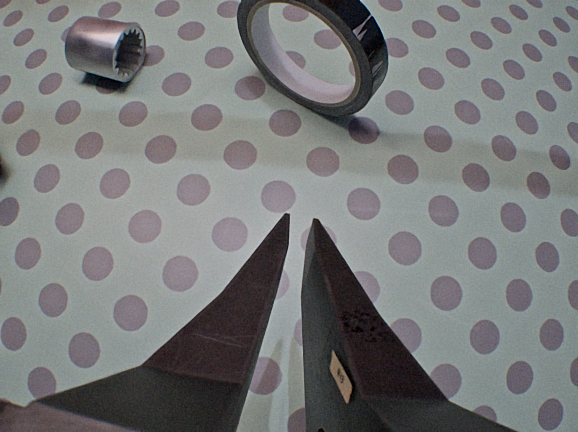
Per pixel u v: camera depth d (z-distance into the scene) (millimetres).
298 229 262
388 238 262
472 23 336
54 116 286
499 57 323
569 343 239
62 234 254
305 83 286
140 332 235
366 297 82
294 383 229
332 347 75
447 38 326
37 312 235
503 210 272
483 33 332
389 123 292
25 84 297
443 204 272
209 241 257
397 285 251
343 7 198
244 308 73
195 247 255
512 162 286
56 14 326
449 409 56
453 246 261
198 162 276
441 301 248
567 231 268
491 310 247
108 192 266
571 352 237
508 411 223
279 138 284
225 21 322
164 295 244
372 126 290
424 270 255
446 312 246
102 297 242
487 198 274
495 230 266
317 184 273
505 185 279
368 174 277
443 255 259
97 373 225
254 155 279
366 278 252
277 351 235
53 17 325
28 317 234
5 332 229
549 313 246
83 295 241
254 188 271
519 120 300
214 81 300
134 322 237
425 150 286
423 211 269
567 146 295
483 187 277
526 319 245
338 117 292
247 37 261
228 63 306
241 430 218
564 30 346
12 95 293
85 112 288
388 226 265
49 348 228
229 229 260
